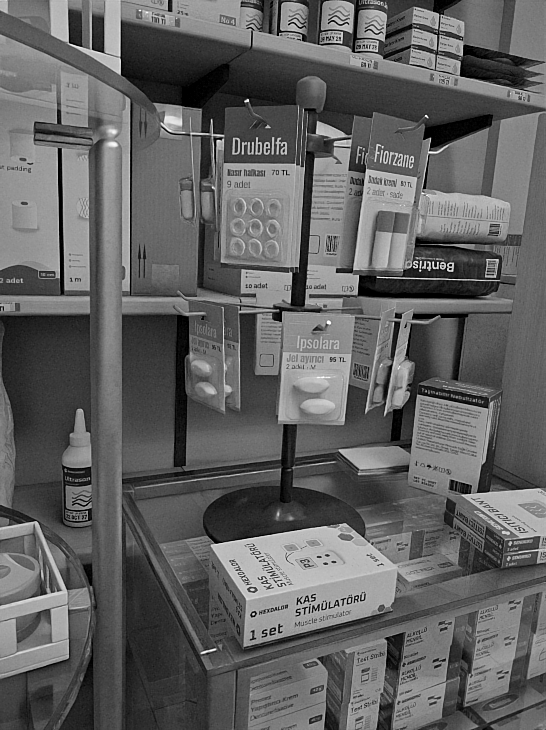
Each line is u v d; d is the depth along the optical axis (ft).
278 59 3.384
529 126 5.434
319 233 2.598
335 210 2.561
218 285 3.900
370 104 4.339
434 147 4.990
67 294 3.156
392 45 3.872
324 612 1.825
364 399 5.433
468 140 5.331
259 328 2.695
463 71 4.014
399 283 4.055
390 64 3.586
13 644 1.344
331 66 3.450
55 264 3.097
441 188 5.313
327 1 3.453
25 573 1.486
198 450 4.813
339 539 2.070
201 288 4.053
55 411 4.256
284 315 1.975
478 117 4.536
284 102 4.426
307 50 3.342
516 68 4.131
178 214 3.325
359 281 4.159
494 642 2.605
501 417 3.127
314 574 1.843
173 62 3.557
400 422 5.621
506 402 3.091
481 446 2.741
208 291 3.859
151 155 3.199
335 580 1.817
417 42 3.724
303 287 2.302
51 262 3.087
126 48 3.337
